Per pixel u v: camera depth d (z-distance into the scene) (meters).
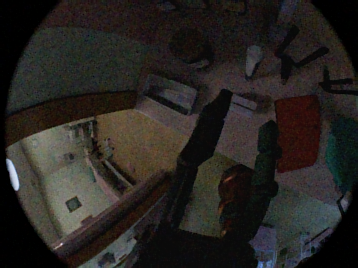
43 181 1.055
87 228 0.467
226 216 0.652
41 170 1.095
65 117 0.166
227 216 0.647
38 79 0.066
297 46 0.122
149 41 0.278
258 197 0.079
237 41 0.196
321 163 0.145
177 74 0.286
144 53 0.309
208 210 1.480
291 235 0.806
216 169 1.251
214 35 0.214
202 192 1.430
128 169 2.110
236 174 0.967
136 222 0.928
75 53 0.127
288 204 0.872
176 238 0.060
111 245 0.553
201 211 1.551
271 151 0.090
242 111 0.211
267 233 0.885
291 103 0.169
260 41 0.170
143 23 0.215
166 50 0.280
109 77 0.250
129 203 0.992
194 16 0.212
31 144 0.802
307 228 0.600
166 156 1.533
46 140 1.288
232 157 0.277
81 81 0.180
